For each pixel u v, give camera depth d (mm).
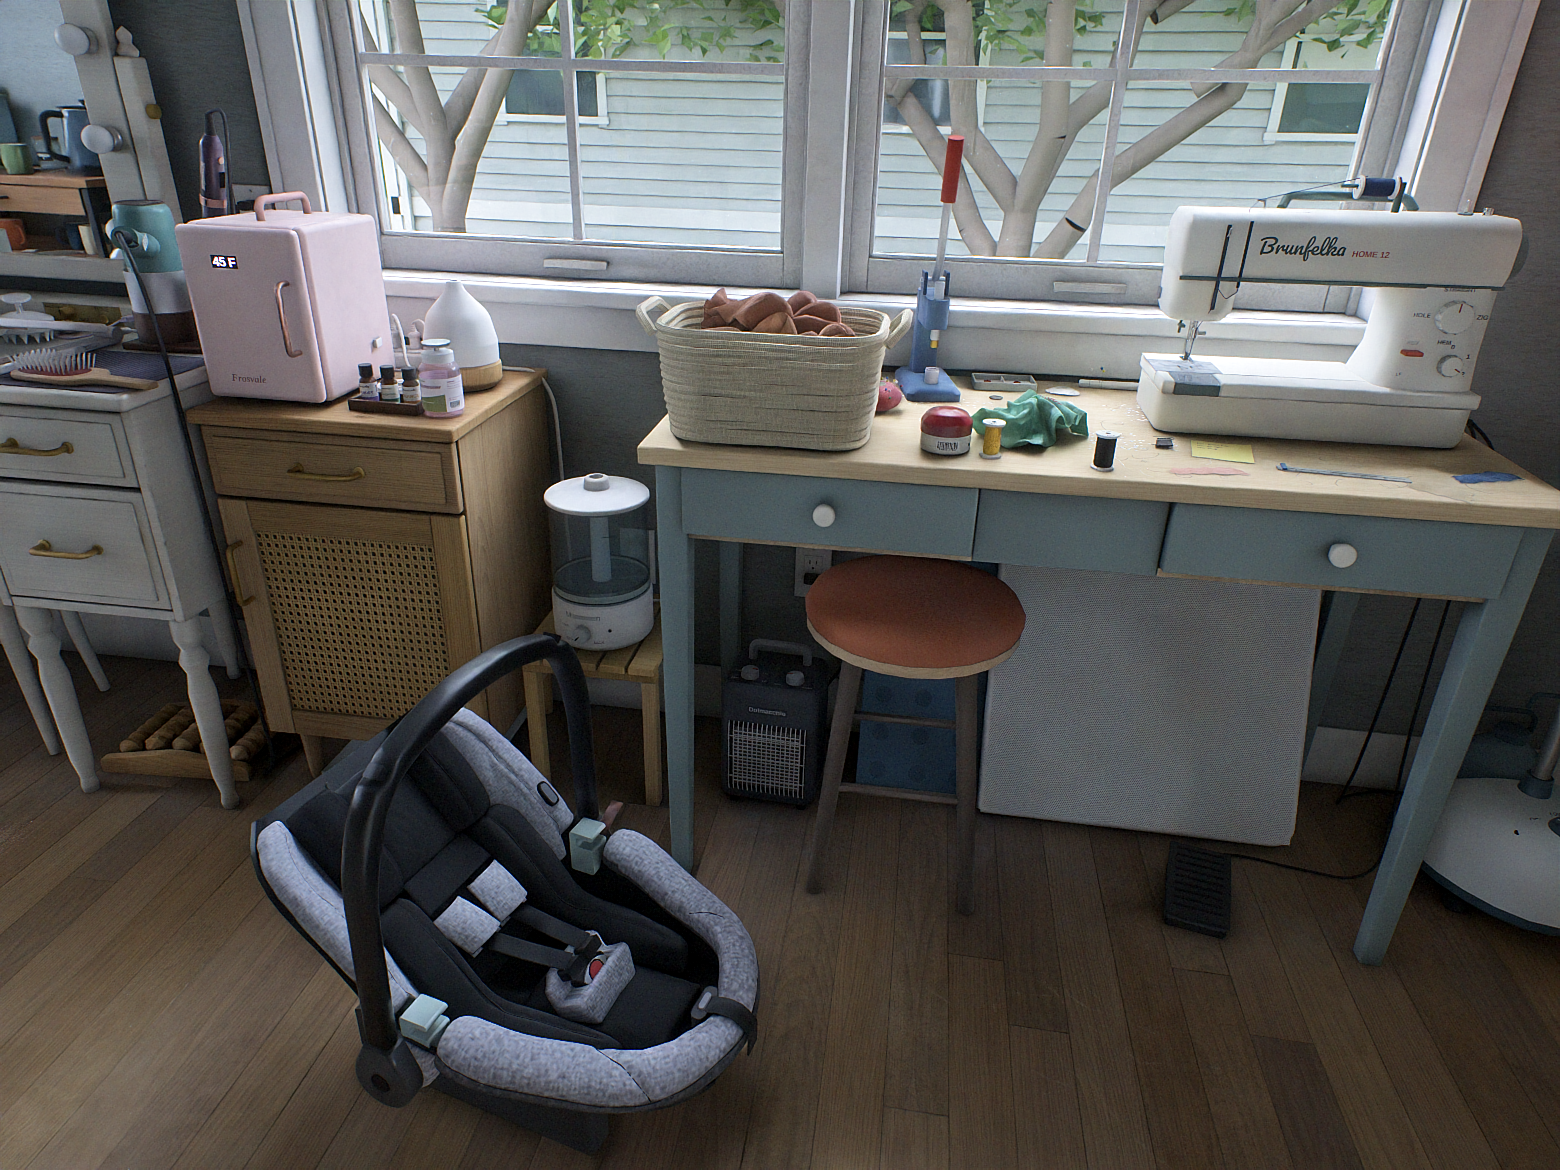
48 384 1485
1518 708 1718
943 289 1529
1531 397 1622
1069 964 1517
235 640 2175
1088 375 1694
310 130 1733
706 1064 1155
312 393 1529
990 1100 1308
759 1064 1347
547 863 1397
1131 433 1433
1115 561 1328
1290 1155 1254
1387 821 1833
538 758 1827
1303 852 1762
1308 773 1944
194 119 1765
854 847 1743
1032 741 1797
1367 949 1523
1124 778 1780
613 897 1445
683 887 1368
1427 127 1491
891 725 1876
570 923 1377
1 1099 1288
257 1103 1285
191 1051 1352
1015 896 1645
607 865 1419
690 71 1688
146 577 1593
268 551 1640
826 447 1314
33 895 1606
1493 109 1456
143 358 1640
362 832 1021
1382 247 1316
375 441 1518
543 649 1259
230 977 1464
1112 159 1646
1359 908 1643
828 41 1565
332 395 1560
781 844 1745
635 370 1830
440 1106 1284
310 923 1139
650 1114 1279
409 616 1651
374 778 1027
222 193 1599
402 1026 1146
